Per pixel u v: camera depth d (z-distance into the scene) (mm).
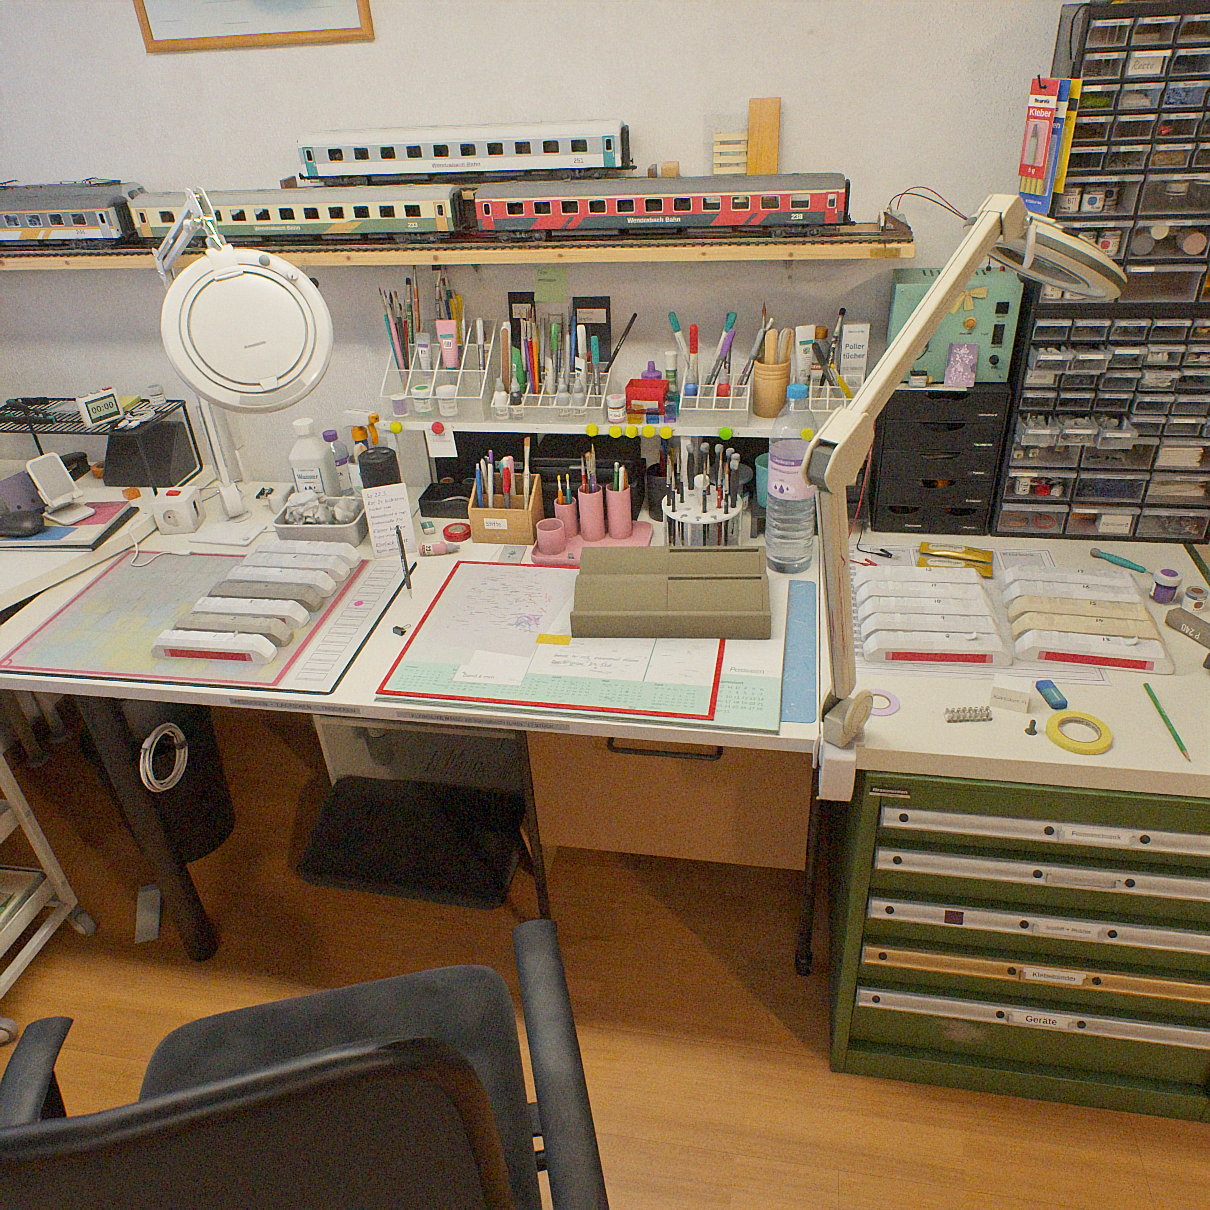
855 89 1579
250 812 2334
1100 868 1349
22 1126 573
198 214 1379
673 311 1829
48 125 1859
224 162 1835
